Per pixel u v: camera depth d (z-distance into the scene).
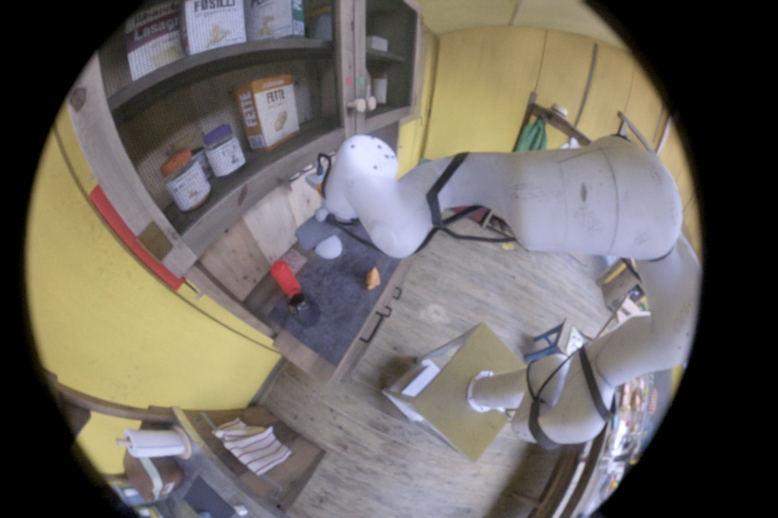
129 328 0.242
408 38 0.363
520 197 0.098
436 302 1.556
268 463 0.390
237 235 0.508
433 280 1.686
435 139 2.007
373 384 1.181
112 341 0.175
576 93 0.538
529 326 1.346
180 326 0.434
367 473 0.764
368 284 0.671
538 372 0.215
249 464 0.331
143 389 0.260
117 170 0.065
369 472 0.769
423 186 0.203
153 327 0.330
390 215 0.186
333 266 0.716
